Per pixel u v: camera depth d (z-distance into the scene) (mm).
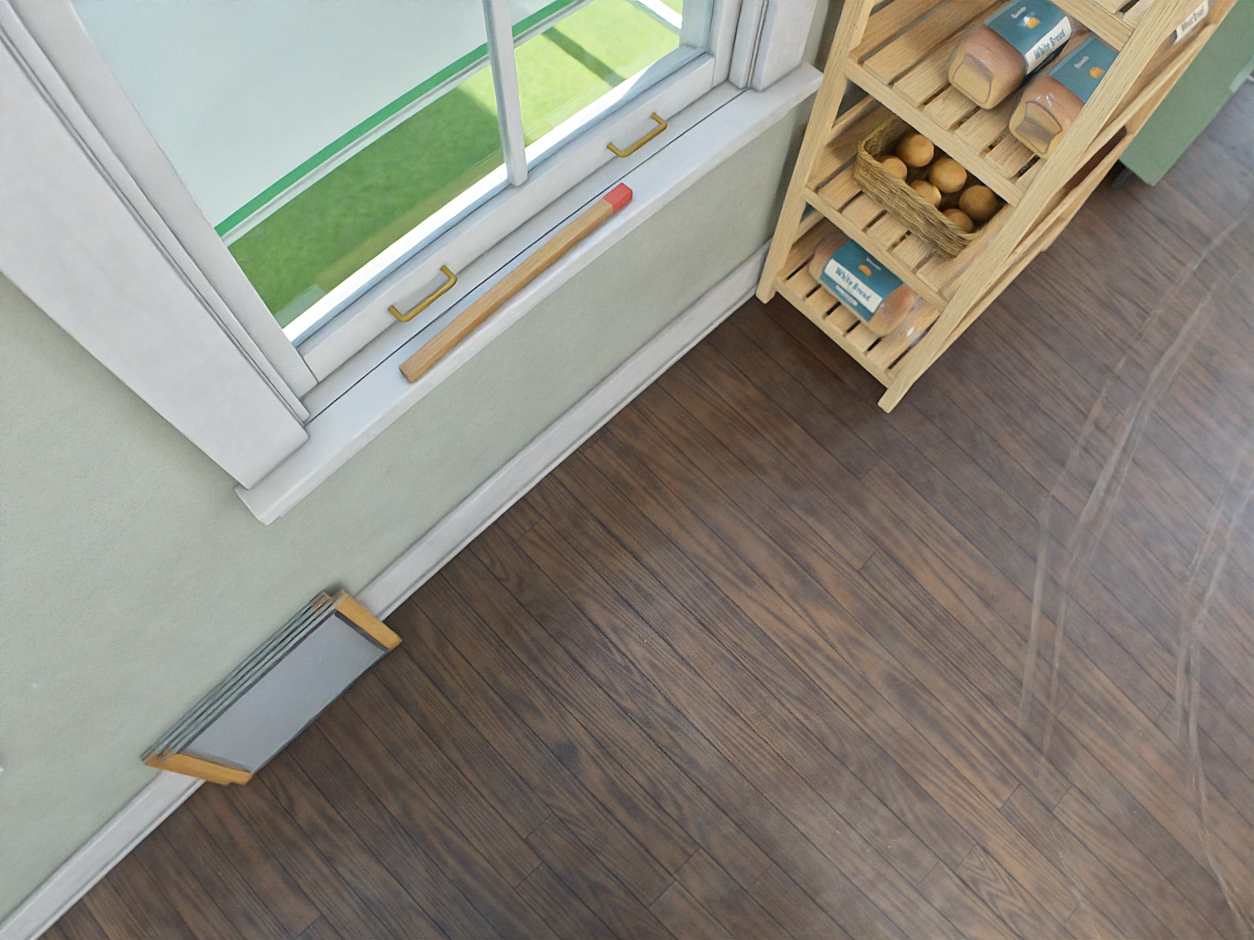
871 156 1488
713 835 1654
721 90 1263
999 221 1587
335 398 1075
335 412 1068
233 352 823
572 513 1856
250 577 1242
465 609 1781
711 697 1742
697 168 1216
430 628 1766
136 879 1569
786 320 2028
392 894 1592
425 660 1744
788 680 1758
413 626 1766
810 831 1661
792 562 1839
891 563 1846
